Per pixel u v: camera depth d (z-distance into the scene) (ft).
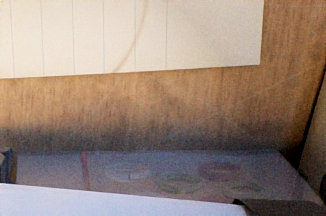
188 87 0.730
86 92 0.732
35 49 0.713
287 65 0.722
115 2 0.698
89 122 0.742
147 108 0.737
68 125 0.743
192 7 0.699
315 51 0.718
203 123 0.741
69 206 0.487
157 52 0.713
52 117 0.741
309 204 0.499
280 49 0.718
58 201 0.493
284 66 0.723
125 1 0.698
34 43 0.711
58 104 0.736
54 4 0.699
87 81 0.729
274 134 0.744
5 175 0.672
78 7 0.700
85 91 0.732
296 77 0.726
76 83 0.729
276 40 0.715
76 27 0.706
